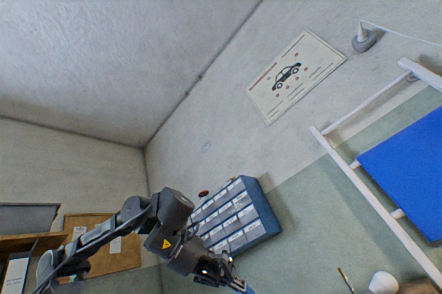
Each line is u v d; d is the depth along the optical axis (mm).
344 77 909
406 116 728
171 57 1507
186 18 1336
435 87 648
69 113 1575
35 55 1207
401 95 752
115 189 1671
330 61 966
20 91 1331
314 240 840
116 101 1637
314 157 918
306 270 836
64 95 1453
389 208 701
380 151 688
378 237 704
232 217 1003
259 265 981
